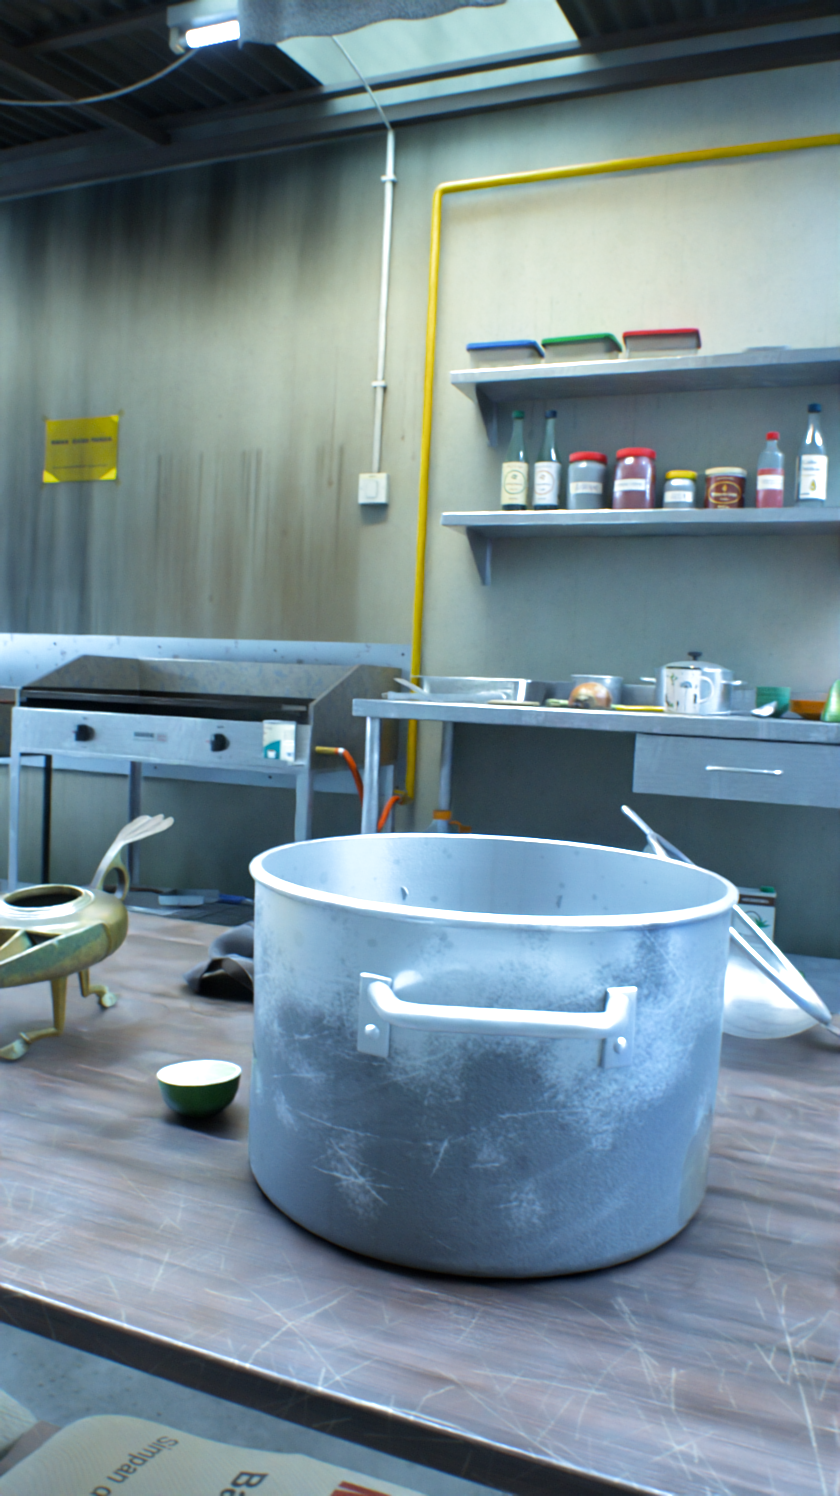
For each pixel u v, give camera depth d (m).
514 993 0.353
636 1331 0.337
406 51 3.025
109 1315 0.332
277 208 3.195
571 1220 0.362
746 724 2.147
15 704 3.121
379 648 3.104
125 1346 0.327
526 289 2.916
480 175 2.954
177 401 3.347
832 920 2.671
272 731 2.487
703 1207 0.425
